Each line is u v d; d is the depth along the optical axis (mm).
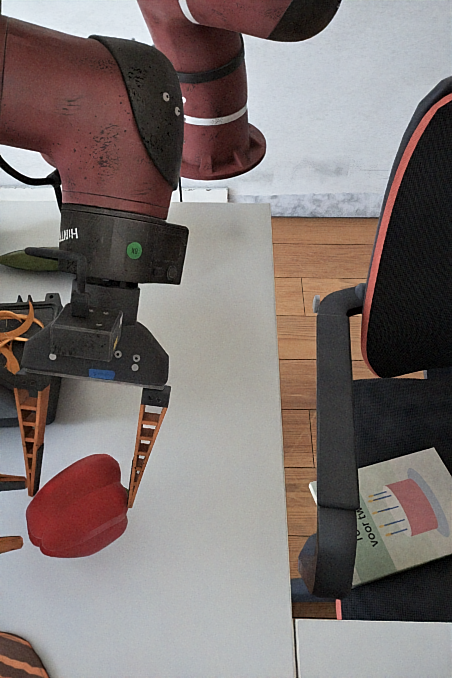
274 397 643
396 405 892
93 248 398
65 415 629
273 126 1763
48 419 608
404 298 716
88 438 609
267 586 507
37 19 1532
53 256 376
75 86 366
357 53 1582
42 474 581
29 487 458
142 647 475
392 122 1743
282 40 677
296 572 1217
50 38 364
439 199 641
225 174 924
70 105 369
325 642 477
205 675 462
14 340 610
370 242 1943
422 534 744
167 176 408
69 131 379
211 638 480
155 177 403
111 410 633
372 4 1483
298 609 1168
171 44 794
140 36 1560
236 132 918
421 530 748
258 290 758
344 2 1481
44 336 428
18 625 487
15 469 585
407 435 859
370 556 726
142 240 409
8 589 507
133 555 526
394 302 715
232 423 621
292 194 1963
